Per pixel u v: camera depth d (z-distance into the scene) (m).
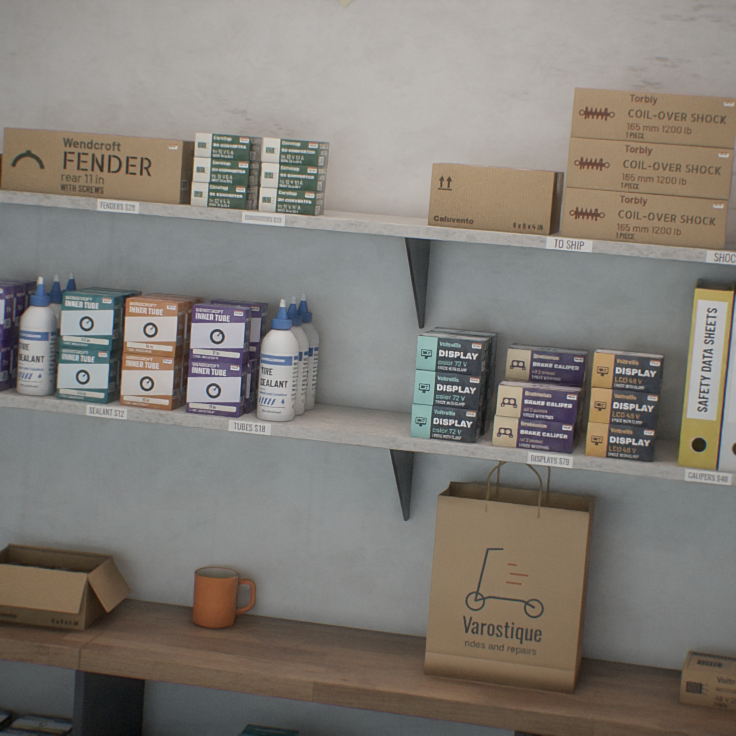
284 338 3.049
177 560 3.405
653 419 2.926
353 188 3.253
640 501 3.211
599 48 3.135
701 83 3.106
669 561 3.212
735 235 3.124
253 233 3.301
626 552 3.226
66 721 3.400
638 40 3.120
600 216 2.906
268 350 3.049
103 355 3.107
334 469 3.321
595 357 2.936
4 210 3.396
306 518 3.343
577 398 2.947
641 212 2.892
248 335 3.083
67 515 3.440
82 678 3.095
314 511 3.338
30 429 3.436
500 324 3.226
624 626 3.242
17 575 3.193
